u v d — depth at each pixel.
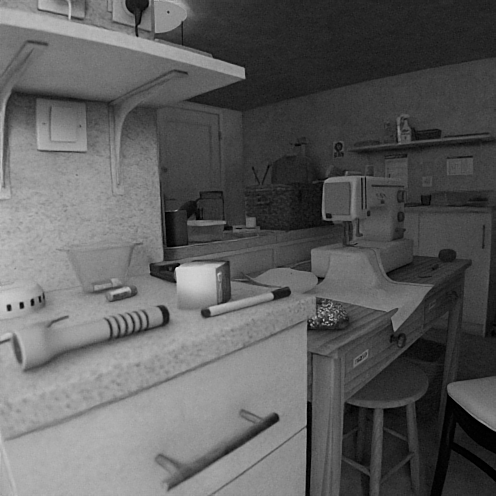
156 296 0.544
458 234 2.443
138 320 0.379
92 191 0.644
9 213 0.546
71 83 0.526
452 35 2.207
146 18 0.682
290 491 0.534
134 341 0.364
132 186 0.701
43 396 0.261
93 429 0.306
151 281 0.651
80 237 0.633
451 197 2.911
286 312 0.470
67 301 0.525
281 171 3.838
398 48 2.493
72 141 0.599
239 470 0.447
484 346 2.250
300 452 0.545
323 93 3.627
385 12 1.960
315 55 2.665
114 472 0.321
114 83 0.546
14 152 0.545
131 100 0.612
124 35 0.415
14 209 0.551
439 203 2.855
